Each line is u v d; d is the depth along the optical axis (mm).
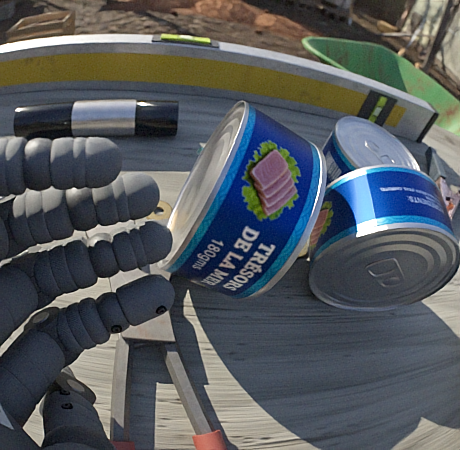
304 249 198
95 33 2006
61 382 79
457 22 3698
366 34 4177
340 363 158
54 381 77
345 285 161
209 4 2760
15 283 69
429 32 4693
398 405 145
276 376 147
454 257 129
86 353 132
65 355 81
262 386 142
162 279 97
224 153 122
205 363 144
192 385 128
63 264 80
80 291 150
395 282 152
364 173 142
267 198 108
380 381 154
